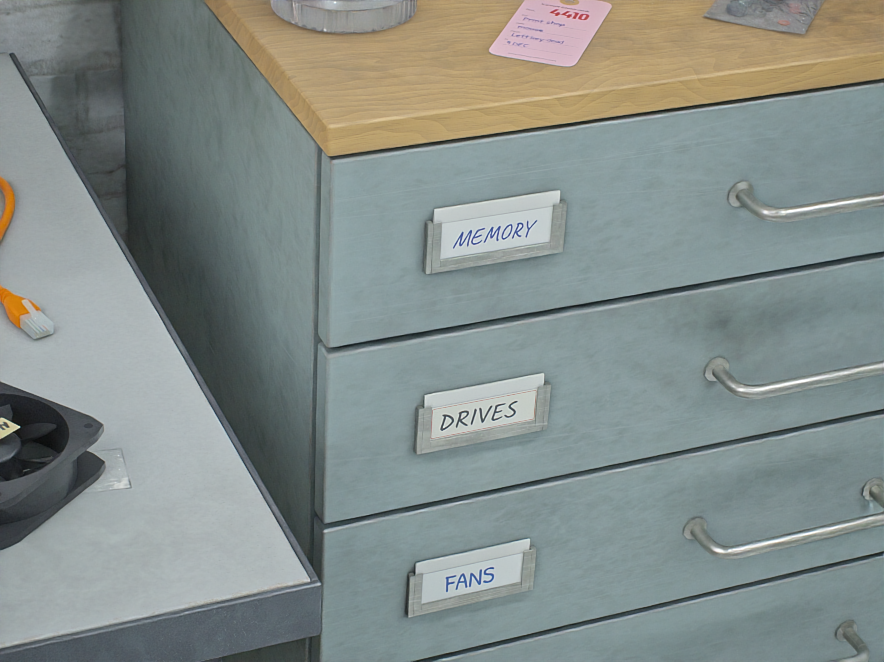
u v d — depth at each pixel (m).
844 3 1.217
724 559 1.315
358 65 1.109
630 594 1.298
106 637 0.896
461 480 1.197
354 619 1.218
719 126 1.142
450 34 1.150
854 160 1.192
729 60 1.139
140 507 0.969
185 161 1.314
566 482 1.230
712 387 1.237
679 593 1.314
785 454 1.289
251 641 0.929
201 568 0.932
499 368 1.166
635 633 1.317
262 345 1.220
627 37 1.159
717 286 1.201
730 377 1.215
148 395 1.049
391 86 1.089
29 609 0.902
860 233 1.222
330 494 1.164
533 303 1.153
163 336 1.097
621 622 1.307
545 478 1.222
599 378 1.199
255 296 1.217
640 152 1.130
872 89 1.171
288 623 0.932
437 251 1.105
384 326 1.121
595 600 1.288
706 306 1.203
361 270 1.097
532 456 1.209
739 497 1.292
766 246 1.198
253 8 1.168
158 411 1.037
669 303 1.191
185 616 0.907
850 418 1.301
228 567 0.934
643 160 1.133
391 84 1.091
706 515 1.289
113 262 1.160
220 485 0.986
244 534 0.955
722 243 1.184
